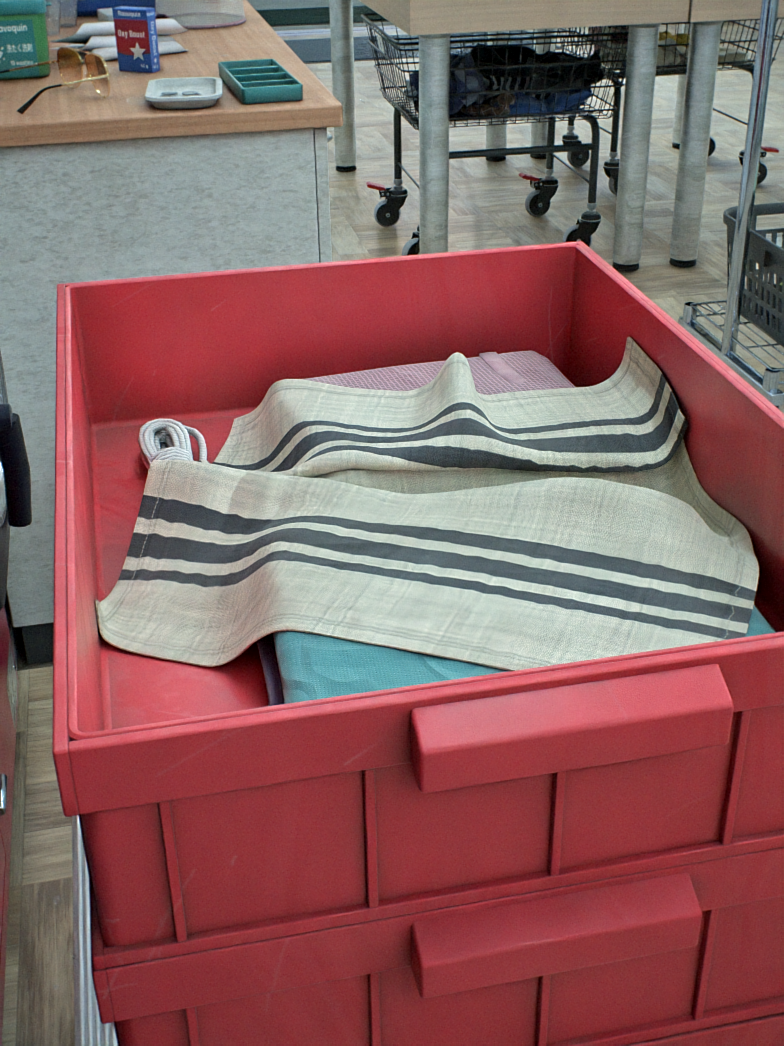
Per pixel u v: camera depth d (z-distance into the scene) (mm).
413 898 516
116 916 489
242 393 925
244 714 459
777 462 670
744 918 572
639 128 3557
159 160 1749
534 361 904
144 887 485
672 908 533
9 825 1564
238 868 491
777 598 688
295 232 1838
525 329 950
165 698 637
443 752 459
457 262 914
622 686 480
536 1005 569
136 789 457
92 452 874
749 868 550
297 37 7441
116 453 876
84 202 1754
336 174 4757
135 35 1948
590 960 531
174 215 1789
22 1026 1354
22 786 1683
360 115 5622
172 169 1759
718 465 739
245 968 512
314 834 492
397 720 468
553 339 959
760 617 627
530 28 3317
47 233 1762
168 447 867
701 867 543
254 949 508
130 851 476
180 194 1777
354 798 487
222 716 457
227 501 746
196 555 727
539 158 4916
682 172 3663
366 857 501
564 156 4952
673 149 5029
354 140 4744
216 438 894
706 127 3593
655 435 799
